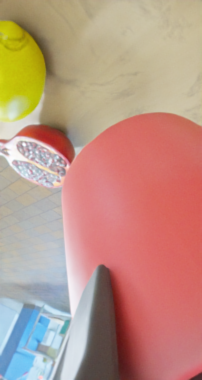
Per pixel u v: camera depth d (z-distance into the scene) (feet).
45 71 0.988
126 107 1.082
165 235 0.278
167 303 0.242
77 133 1.285
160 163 0.344
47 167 1.271
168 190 0.312
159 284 0.254
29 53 0.884
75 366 0.239
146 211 0.307
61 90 1.123
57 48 0.984
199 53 0.840
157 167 0.341
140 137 0.394
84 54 0.967
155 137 0.386
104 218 0.339
